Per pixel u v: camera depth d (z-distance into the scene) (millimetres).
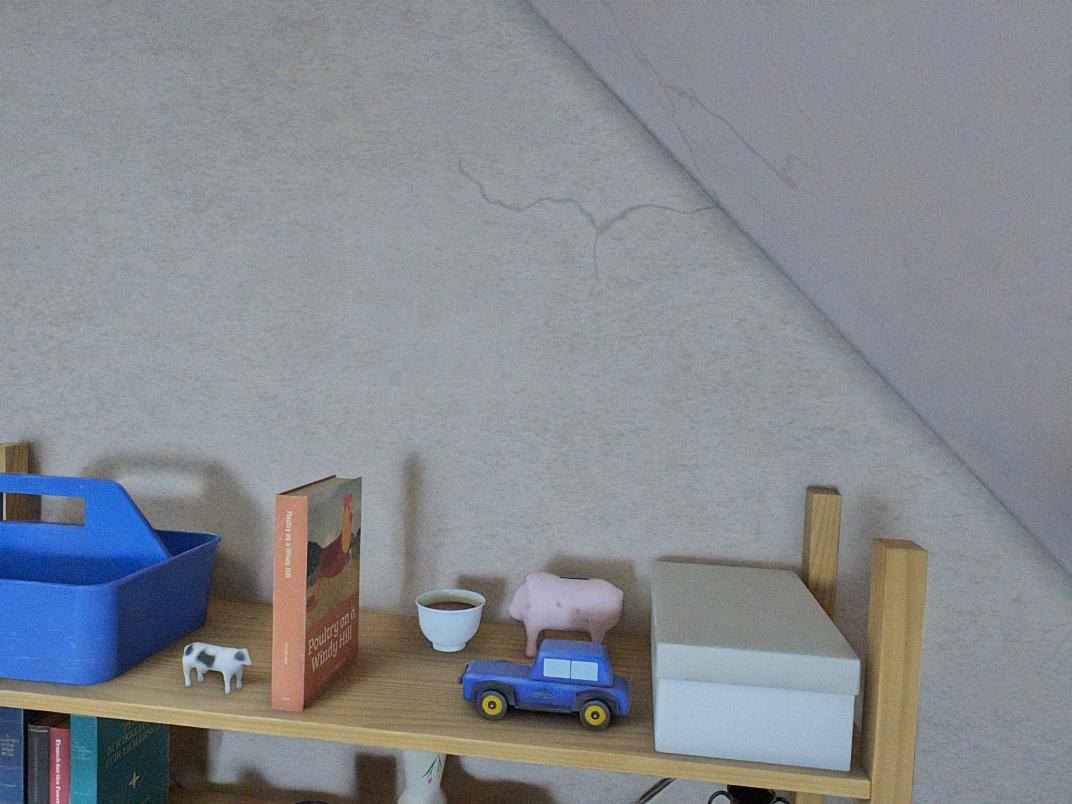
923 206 549
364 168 1109
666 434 1071
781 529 1057
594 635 951
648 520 1081
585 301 1077
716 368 1058
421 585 1130
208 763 1191
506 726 781
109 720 953
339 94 1108
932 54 408
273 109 1122
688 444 1068
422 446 1119
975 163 453
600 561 1093
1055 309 506
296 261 1130
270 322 1140
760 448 1055
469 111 1084
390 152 1103
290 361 1139
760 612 835
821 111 568
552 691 792
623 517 1085
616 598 957
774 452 1053
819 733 719
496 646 997
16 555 956
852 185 624
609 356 1076
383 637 1013
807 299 1034
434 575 1127
